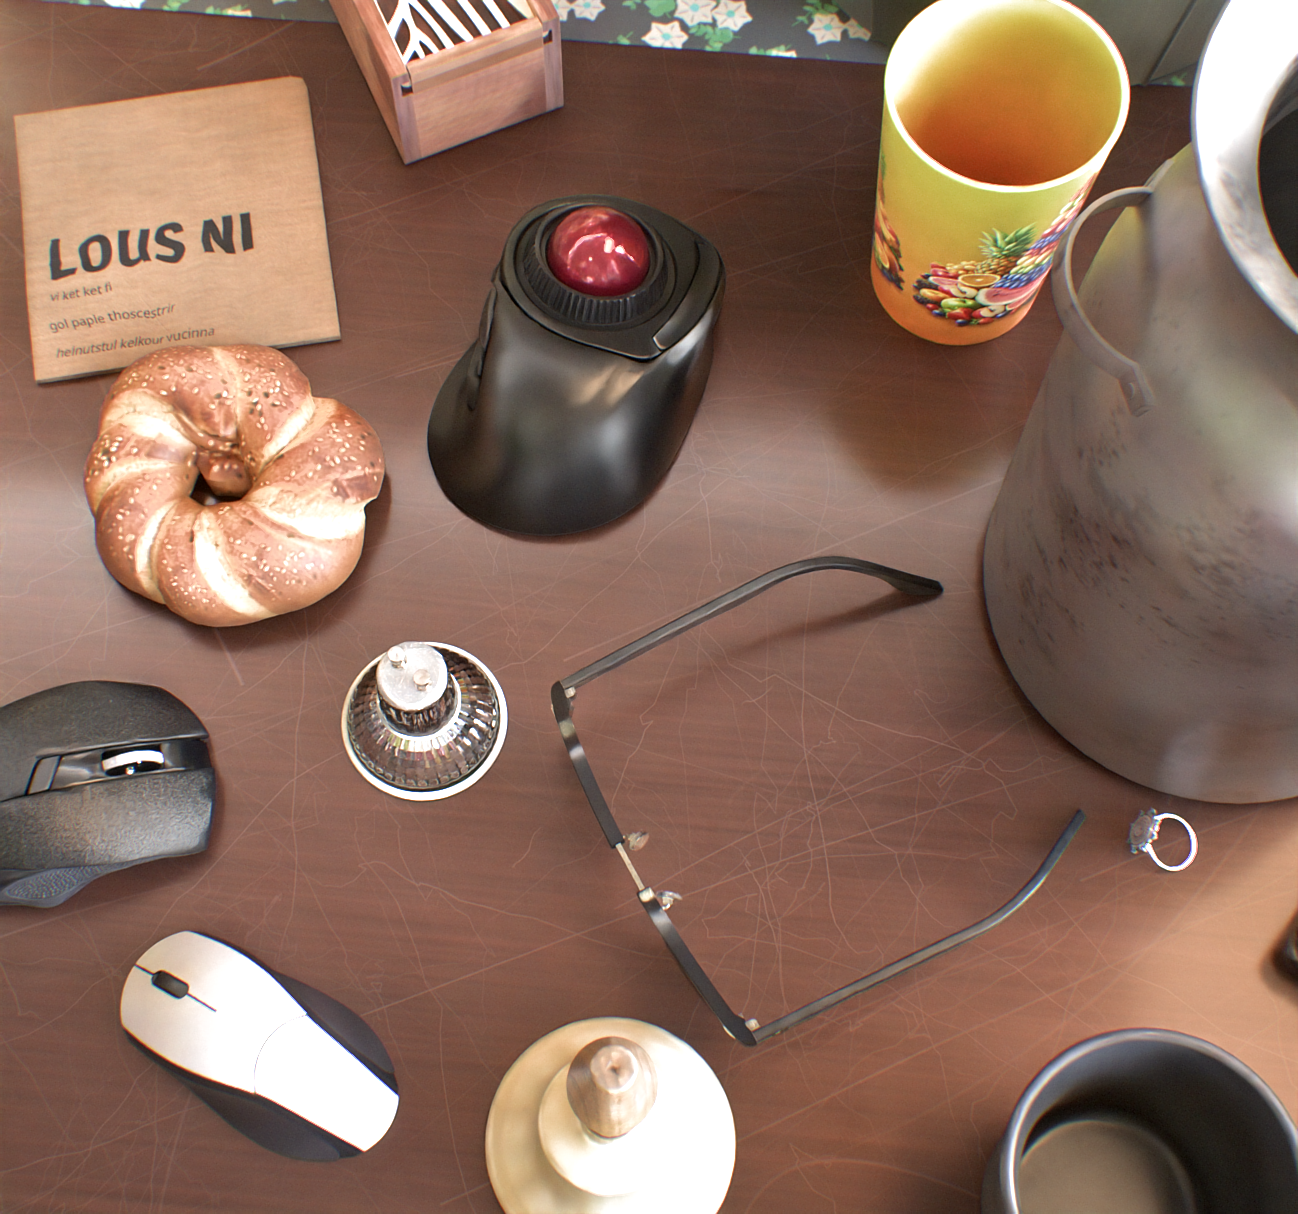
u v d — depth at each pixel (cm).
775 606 80.9
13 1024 75.9
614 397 79.3
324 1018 73.8
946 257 77.9
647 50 89.7
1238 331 57.3
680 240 82.8
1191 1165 72.4
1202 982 75.6
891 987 75.8
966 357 84.4
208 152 87.8
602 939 76.6
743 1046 75.2
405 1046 75.4
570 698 76.0
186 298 85.2
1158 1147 73.0
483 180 87.6
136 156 87.8
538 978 76.1
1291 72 56.4
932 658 80.1
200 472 82.1
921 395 83.9
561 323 80.0
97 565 82.0
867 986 72.0
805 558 81.6
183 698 80.0
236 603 78.9
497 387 79.5
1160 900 76.7
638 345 80.0
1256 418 57.6
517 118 88.0
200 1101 74.8
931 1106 74.3
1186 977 75.7
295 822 78.3
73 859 75.0
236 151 87.8
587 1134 68.0
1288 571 59.6
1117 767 76.9
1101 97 76.0
